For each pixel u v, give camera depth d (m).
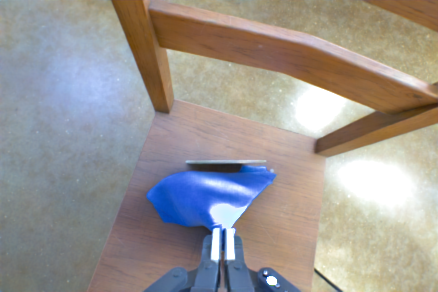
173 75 0.937
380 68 0.233
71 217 0.812
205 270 0.138
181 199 0.320
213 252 0.154
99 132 0.868
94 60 0.907
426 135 1.036
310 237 0.453
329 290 0.879
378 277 0.910
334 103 1.005
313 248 0.450
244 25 0.222
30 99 0.856
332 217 0.925
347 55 0.231
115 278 0.401
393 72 0.235
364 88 0.265
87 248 0.803
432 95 0.237
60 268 0.784
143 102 0.905
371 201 0.956
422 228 0.964
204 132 0.459
